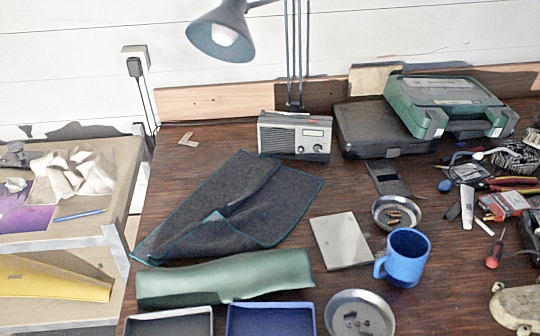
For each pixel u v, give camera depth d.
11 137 1.409
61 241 1.083
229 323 0.824
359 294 0.847
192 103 1.351
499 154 1.149
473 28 1.277
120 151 1.348
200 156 1.246
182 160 1.236
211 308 0.833
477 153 1.160
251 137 1.307
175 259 0.965
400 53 1.312
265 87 1.332
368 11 1.224
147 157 1.433
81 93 1.325
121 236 1.102
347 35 1.265
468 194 1.046
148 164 1.491
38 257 1.503
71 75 1.286
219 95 1.339
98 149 1.358
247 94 1.343
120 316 0.861
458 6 1.232
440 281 0.893
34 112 1.356
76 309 1.339
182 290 0.869
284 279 0.856
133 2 1.165
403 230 0.882
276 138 1.182
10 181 1.244
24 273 1.379
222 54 0.829
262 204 1.069
